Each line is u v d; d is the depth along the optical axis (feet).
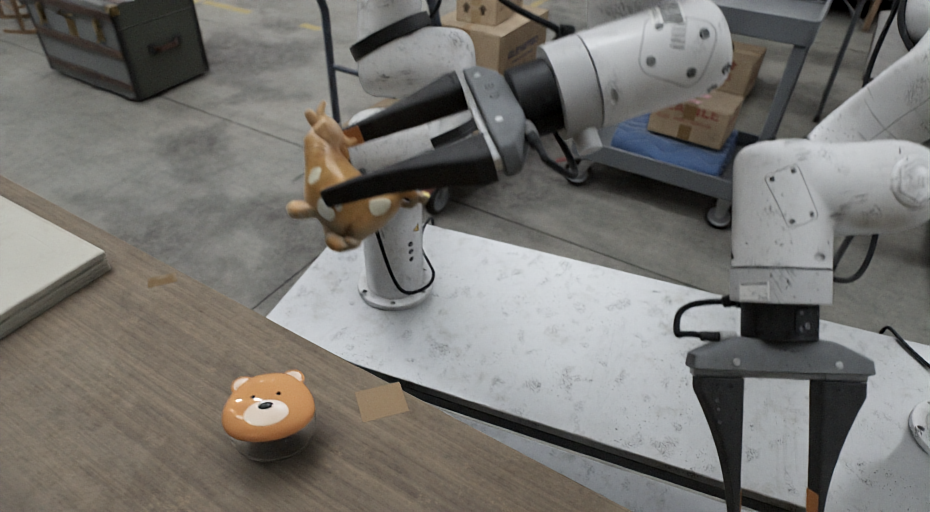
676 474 2.571
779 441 2.624
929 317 6.863
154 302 2.956
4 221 3.275
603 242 7.921
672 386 2.856
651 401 2.790
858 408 1.615
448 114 1.717
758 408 2.757
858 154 1.560
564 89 1.456
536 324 3.168
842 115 1.912
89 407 2.479
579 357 2.995
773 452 2.583
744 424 2.692
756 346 1.624
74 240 3.145
